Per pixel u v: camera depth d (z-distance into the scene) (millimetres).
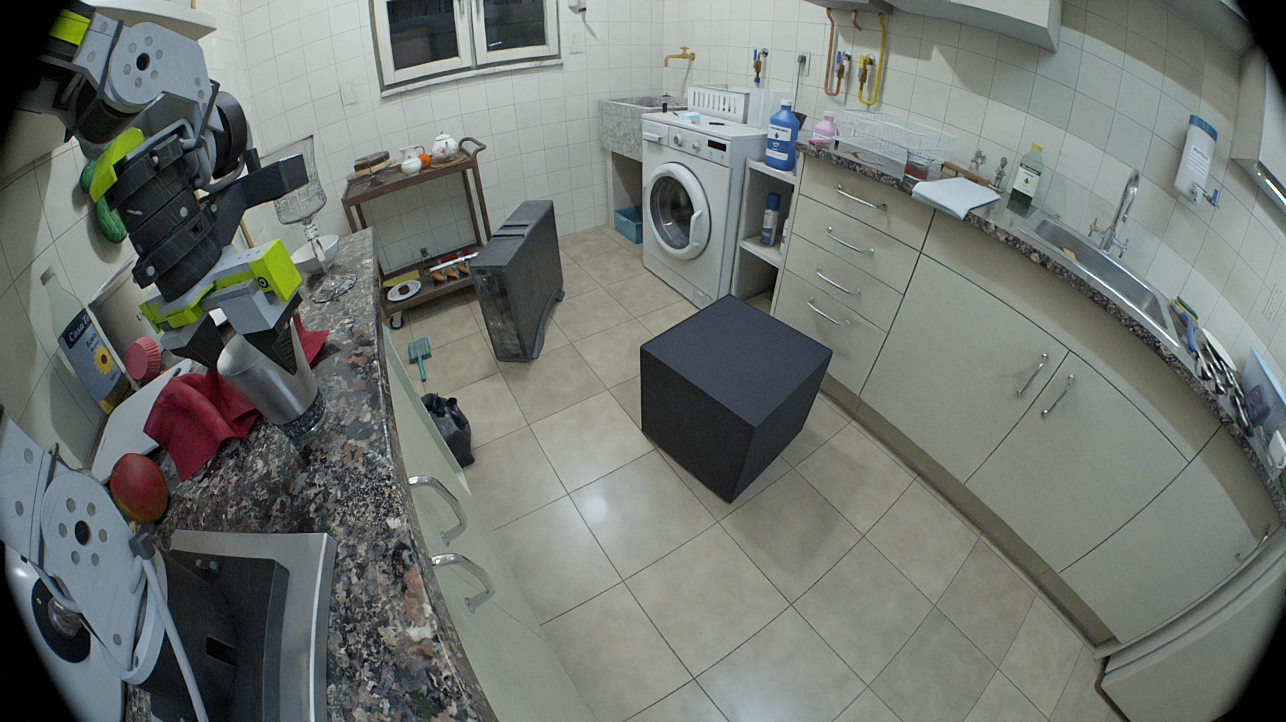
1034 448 772
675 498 1204
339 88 1311
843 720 673
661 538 1104
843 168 1030
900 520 1100
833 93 1382
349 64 1270
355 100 1395
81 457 157
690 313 1923
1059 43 569
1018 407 798
